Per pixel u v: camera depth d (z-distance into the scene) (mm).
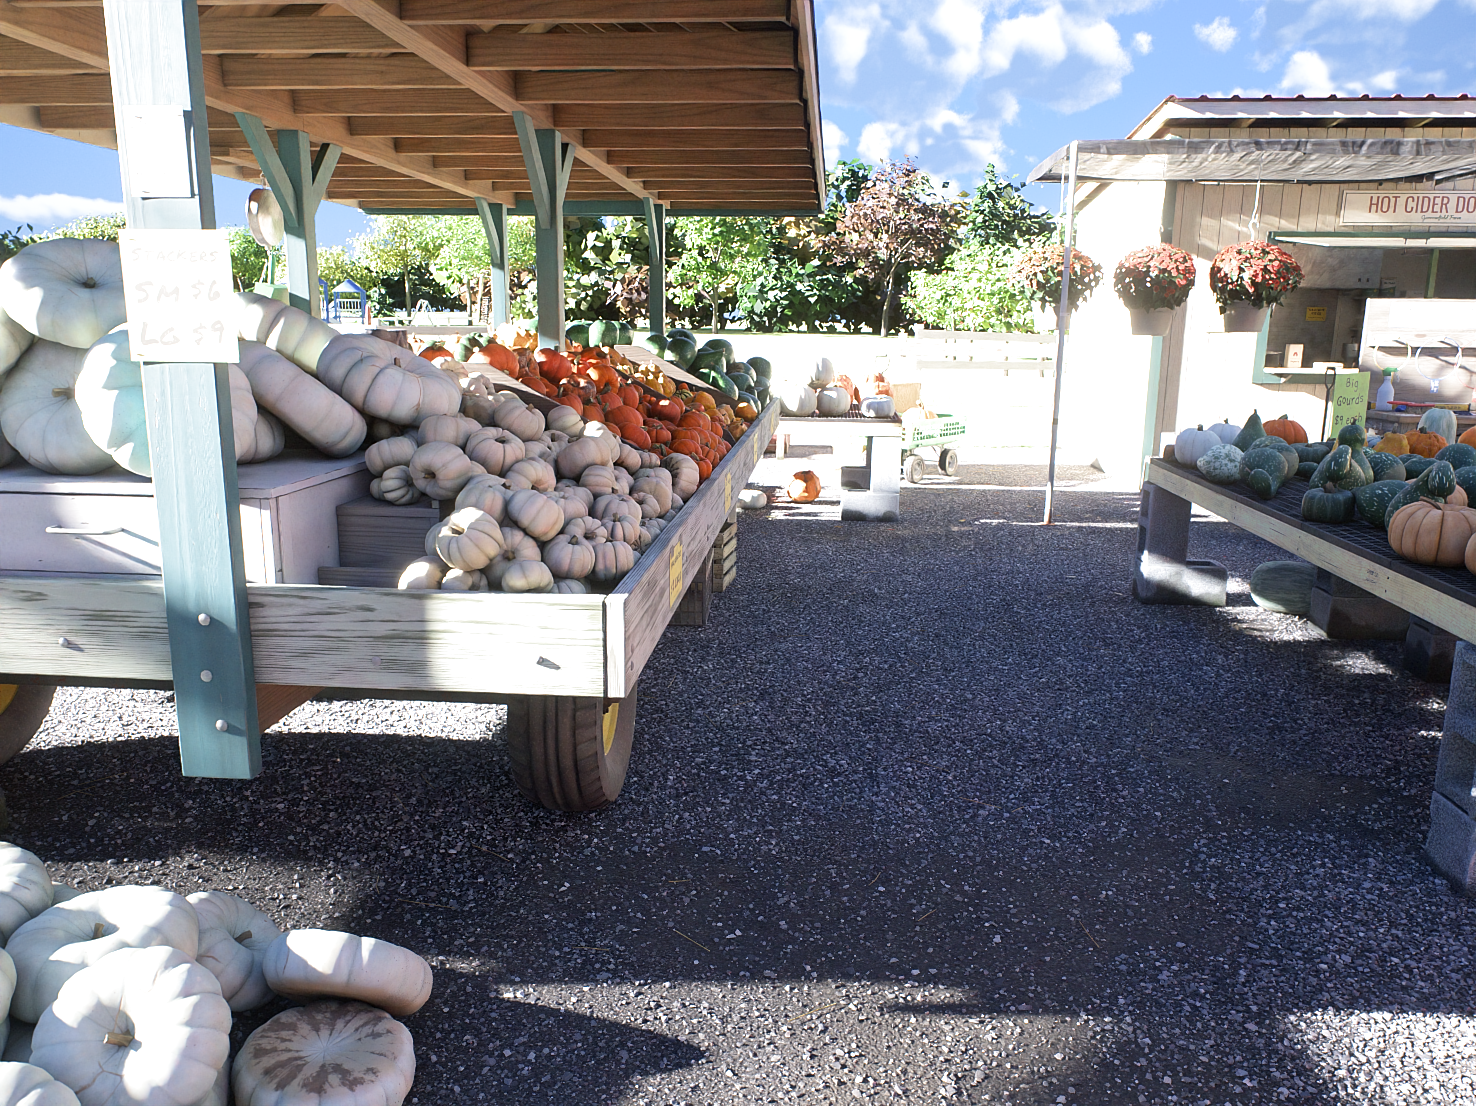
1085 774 3377
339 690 3080
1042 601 5480
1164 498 5340
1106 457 10286
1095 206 11031
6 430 2089
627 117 4074
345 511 2265
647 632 2188
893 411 7614
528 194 7053
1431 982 2322
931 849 2887
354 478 2352
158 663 2044
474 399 2732
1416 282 11541
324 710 3829
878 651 4622
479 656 1986
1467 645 2694
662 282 6812
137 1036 1638
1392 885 2729
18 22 2769
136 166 1809
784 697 4031
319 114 4176
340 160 5167
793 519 7683
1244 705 4013
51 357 2124
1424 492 3255
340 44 3156
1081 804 3160
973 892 2670
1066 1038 2127
